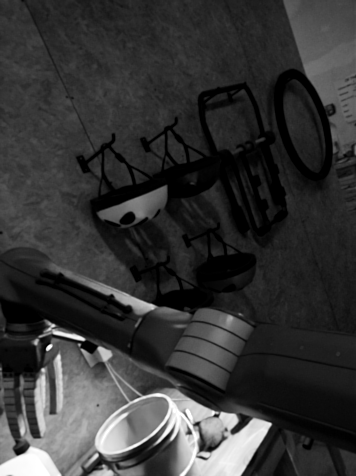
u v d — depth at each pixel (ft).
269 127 7.561
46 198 3.947
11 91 3.821
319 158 9.147
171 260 5.139
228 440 3.281
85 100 4.455
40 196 3.903
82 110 4.407
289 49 8.699
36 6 4.145
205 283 5.182
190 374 1.400
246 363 1.322
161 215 5.110
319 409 1.081
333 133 15.479
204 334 1.460
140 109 5.076
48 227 3.923
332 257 8.967
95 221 4.344
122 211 3.884
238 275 4.901
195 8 6.264
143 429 3.103
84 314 1.759
